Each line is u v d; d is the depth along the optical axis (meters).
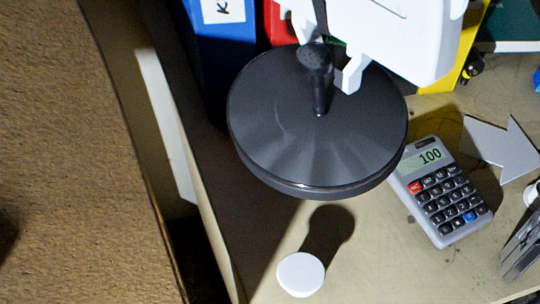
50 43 0.401
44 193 0.356
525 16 0.787
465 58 0.680
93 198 0.365
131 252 0.359
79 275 0.342
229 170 0.572
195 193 1.078
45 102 0.382
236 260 0.534
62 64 0.398
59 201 0.356
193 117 0.583
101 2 0.709
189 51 0.565
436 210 0.622
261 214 0.563
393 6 0.326
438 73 0.347
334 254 0.573
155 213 0.375
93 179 0.370
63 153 0.371
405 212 0.625
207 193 0.554
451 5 0.317
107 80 0.404
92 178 0.370
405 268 0.595
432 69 0.339
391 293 0.576
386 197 0.625
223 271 1.027
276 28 0.509
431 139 0.658
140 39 0.772
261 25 0.534
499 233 0.660
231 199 0.559
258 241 0.550
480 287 0.618
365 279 0.573
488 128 0.724
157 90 0.866
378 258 0.588
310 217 0.581
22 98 0.378
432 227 0.613
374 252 0.590
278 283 0.539
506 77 0.780
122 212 0.367
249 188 0.571
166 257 0.365
